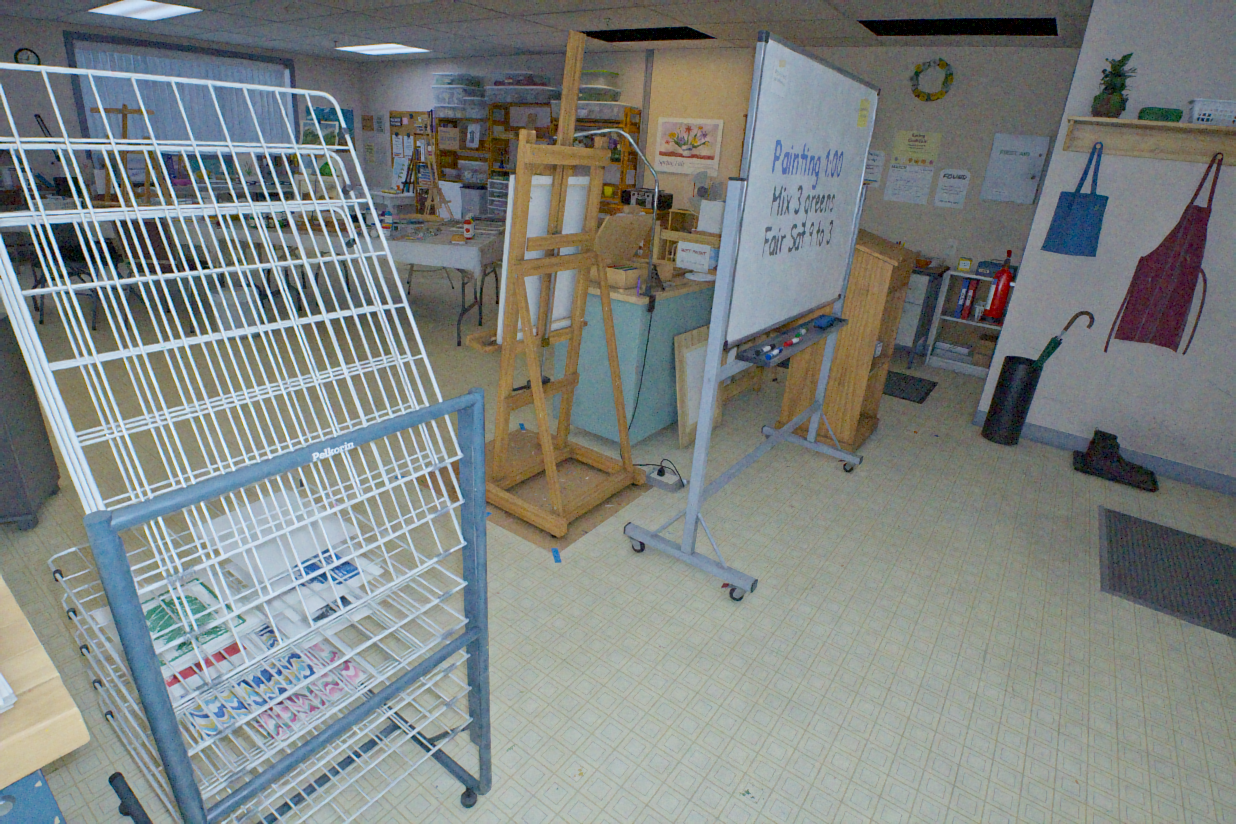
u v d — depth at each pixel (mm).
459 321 4420
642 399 2927
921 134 4734
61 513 2253
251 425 3059
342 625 1209
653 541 2236
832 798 1455
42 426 2289
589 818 1372
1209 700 1795
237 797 799
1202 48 2733
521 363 4222
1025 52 4213
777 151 1858
